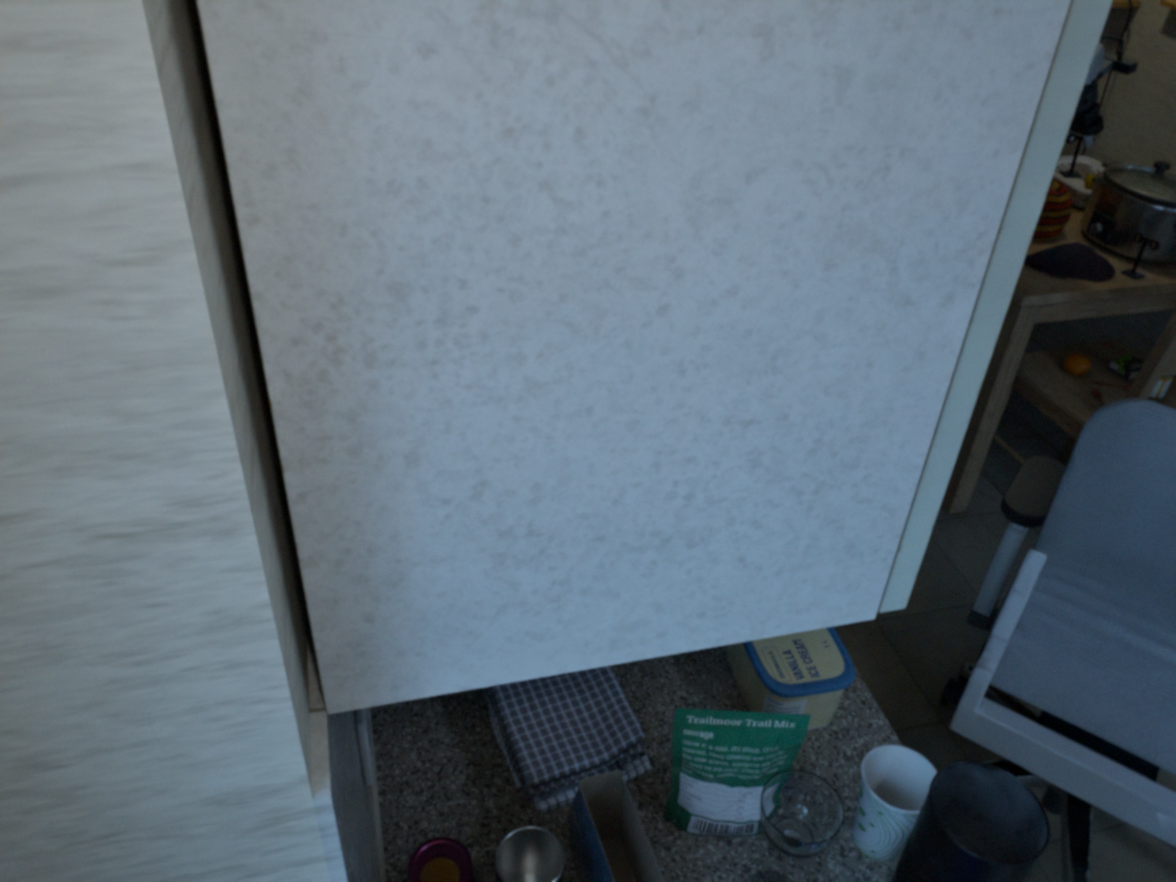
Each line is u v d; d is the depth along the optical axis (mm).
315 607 425
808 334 405
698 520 454
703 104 334
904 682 2361
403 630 447
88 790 392
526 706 1070
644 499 437
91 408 294
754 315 392
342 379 362
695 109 334
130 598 340
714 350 398
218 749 397
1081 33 357
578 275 361
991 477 3056
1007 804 884
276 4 283
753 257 376
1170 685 1621
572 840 975
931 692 2339
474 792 1055
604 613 476
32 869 412
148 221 266
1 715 357
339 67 297
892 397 439
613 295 370
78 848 411
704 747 951
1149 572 1542
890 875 997
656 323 383
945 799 910
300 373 356
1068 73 366
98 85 243
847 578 508
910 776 1005
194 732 388
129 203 262
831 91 343
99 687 361
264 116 300
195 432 308
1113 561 1574
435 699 1154
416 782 1062
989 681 1714
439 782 1063
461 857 884
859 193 371
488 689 1116
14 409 288
